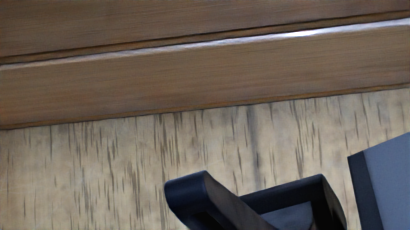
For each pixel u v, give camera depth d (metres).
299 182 0.086
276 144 0.280
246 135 0.282
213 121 0.284
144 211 0.277
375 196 0.066
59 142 0.285
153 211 0.277
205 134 0.283
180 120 0.284
